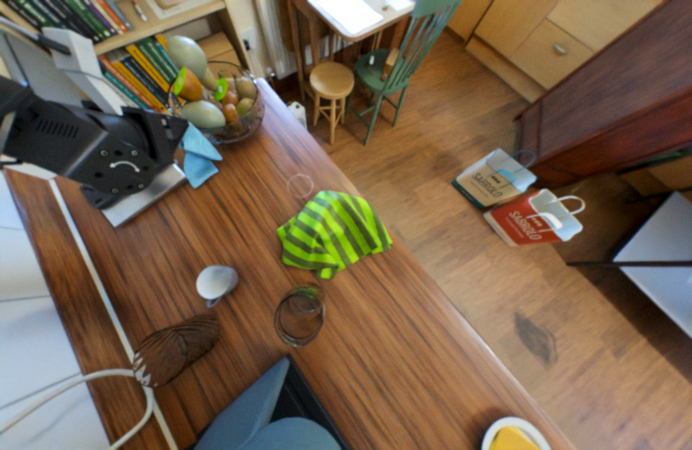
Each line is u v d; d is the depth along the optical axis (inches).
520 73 65.88
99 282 13.07
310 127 60.42
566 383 44.87
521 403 12.55
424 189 56.67
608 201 59.01
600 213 57.71
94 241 13.83
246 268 13.89
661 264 37.82
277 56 50.14
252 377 12.13
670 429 43.49
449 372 12.80
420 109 64.83
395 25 53.98
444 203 55.78
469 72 70.86
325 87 42.32
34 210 12.53
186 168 14.59
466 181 52.52
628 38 40.11
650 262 39.17
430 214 54.60
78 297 11.61
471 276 50.45
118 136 8.06
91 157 5.71
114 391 10.34
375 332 13.21
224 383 11.97
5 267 9.87
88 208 14.44
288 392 11.25
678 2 34.40
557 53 56.17
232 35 38.58
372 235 13.88
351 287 13.93
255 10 42.38
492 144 62.49
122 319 12.61
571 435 42.16
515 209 46.10
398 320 13.50
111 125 7.86
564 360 46.18
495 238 53.70
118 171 6.56
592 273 52.48
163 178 14.85
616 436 42.57
